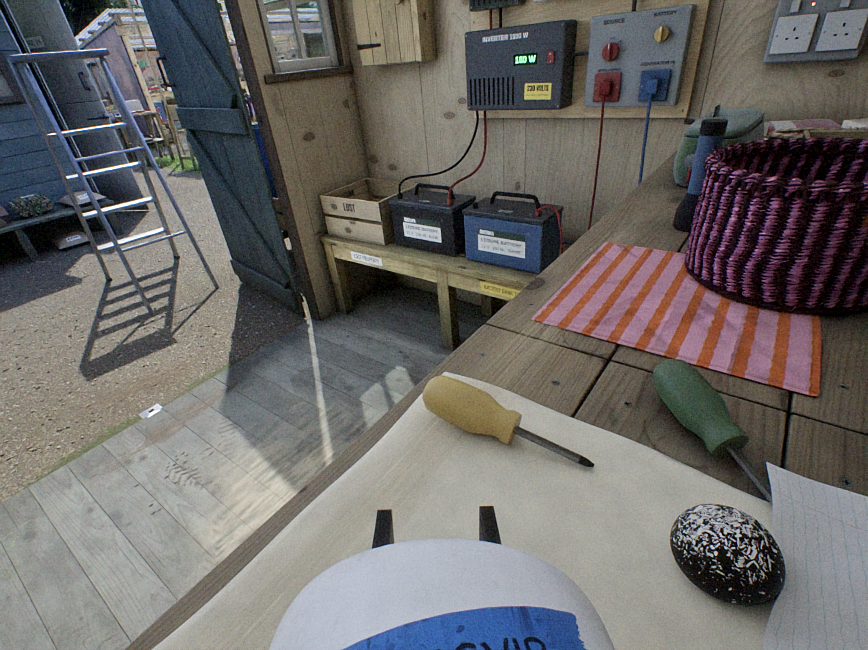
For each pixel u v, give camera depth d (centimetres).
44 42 396.4
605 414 37.8
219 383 197.3
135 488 150.7
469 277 175.4
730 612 24.3
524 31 148.8
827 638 22.8
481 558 9.2
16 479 159.8
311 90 198.0
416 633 7.6
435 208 177.3
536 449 35.2
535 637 7.7
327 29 198.8
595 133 161.6
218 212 260.4
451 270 177.7
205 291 283.3
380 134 221.0
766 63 123.4
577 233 184.0
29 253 358.2
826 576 25.2
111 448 168.3
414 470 34.5
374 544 11.5
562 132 168.3
